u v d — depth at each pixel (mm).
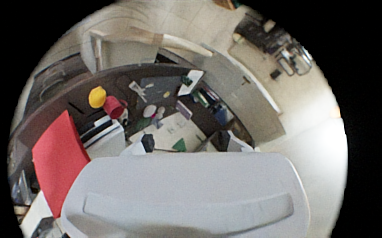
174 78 526
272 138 1186
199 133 1306
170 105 919
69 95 163
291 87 783
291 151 1256
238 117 1495
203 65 1200
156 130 1036
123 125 560
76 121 278
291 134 1380
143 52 384
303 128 1016
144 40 125
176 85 620
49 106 110
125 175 60
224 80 1189
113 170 64
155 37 115
